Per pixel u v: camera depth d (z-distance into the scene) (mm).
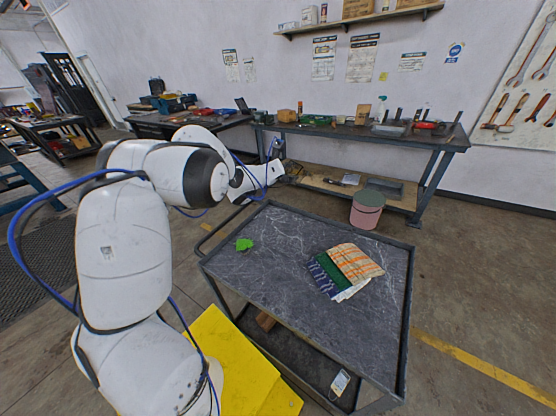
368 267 636
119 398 254
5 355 1280
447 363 1097
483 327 1226
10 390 1130
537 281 1441
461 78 1743
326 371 925
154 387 254
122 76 4723
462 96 1802
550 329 1194
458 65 1710
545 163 1753
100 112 7247
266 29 2392
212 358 568
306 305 600
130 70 4407
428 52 1765
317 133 1982
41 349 1294
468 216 2052
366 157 2599
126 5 3401
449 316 1290
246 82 2956
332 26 1985
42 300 1576
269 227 902
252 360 570
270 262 741
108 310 241
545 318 1244
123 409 251
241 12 2440
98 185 239
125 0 3351
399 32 1794
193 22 2879
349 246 712
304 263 727
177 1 2831
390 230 1963
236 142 3822
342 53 2113
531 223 1912
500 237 1797
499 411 939
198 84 3514
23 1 4962
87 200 223
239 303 1458
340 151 2751
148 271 256
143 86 4478
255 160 3300
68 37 5087
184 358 288
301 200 2499
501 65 1585
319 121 2110
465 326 1238
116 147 295
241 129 3555
